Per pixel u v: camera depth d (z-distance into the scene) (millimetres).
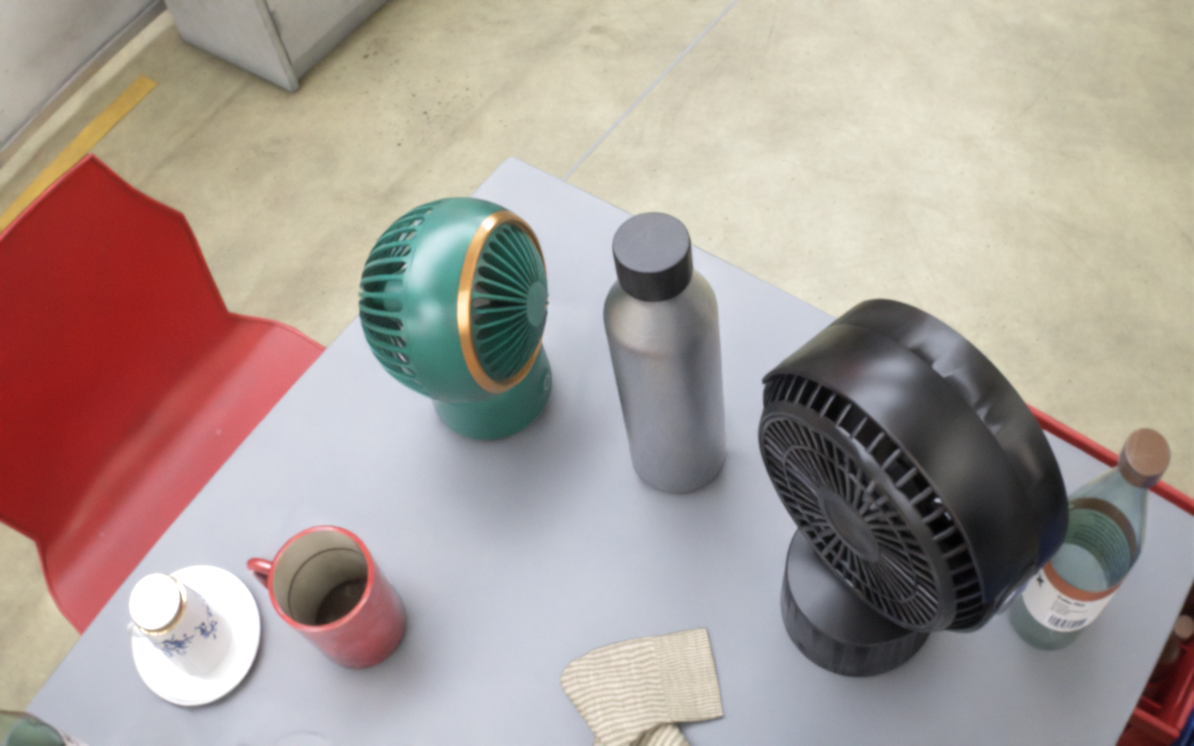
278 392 1315
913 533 581
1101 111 2004
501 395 876
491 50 2272
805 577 759
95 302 1190
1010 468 573
